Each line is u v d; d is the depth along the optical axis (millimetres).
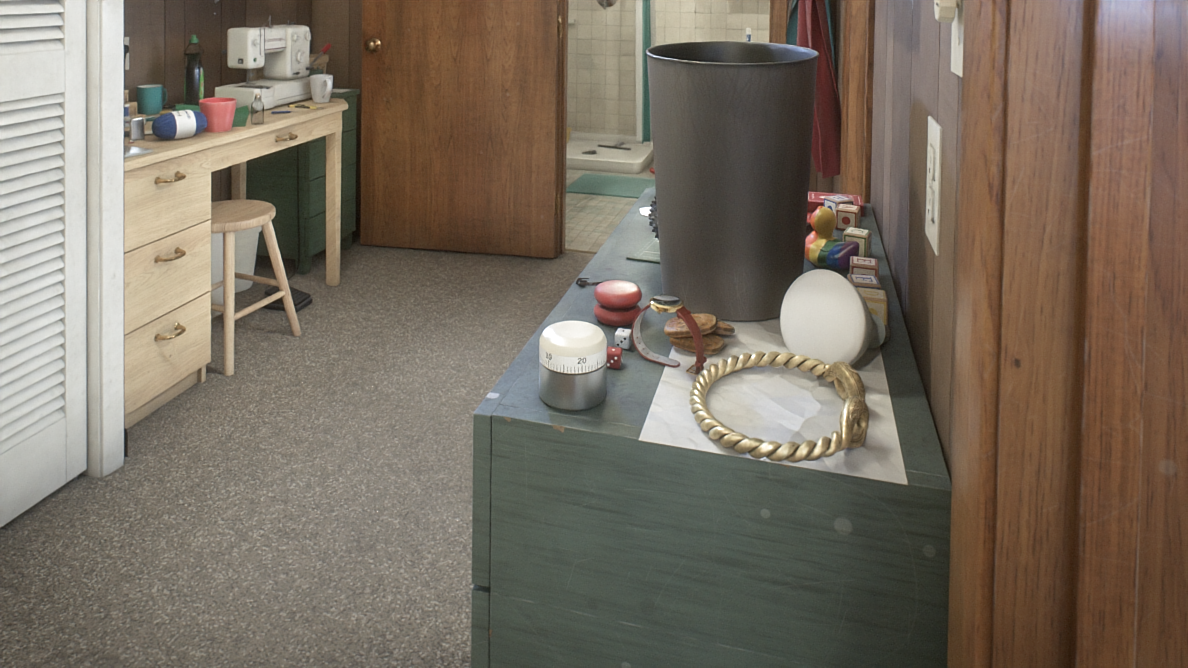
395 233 3722
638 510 695
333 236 3266
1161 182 493
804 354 819
